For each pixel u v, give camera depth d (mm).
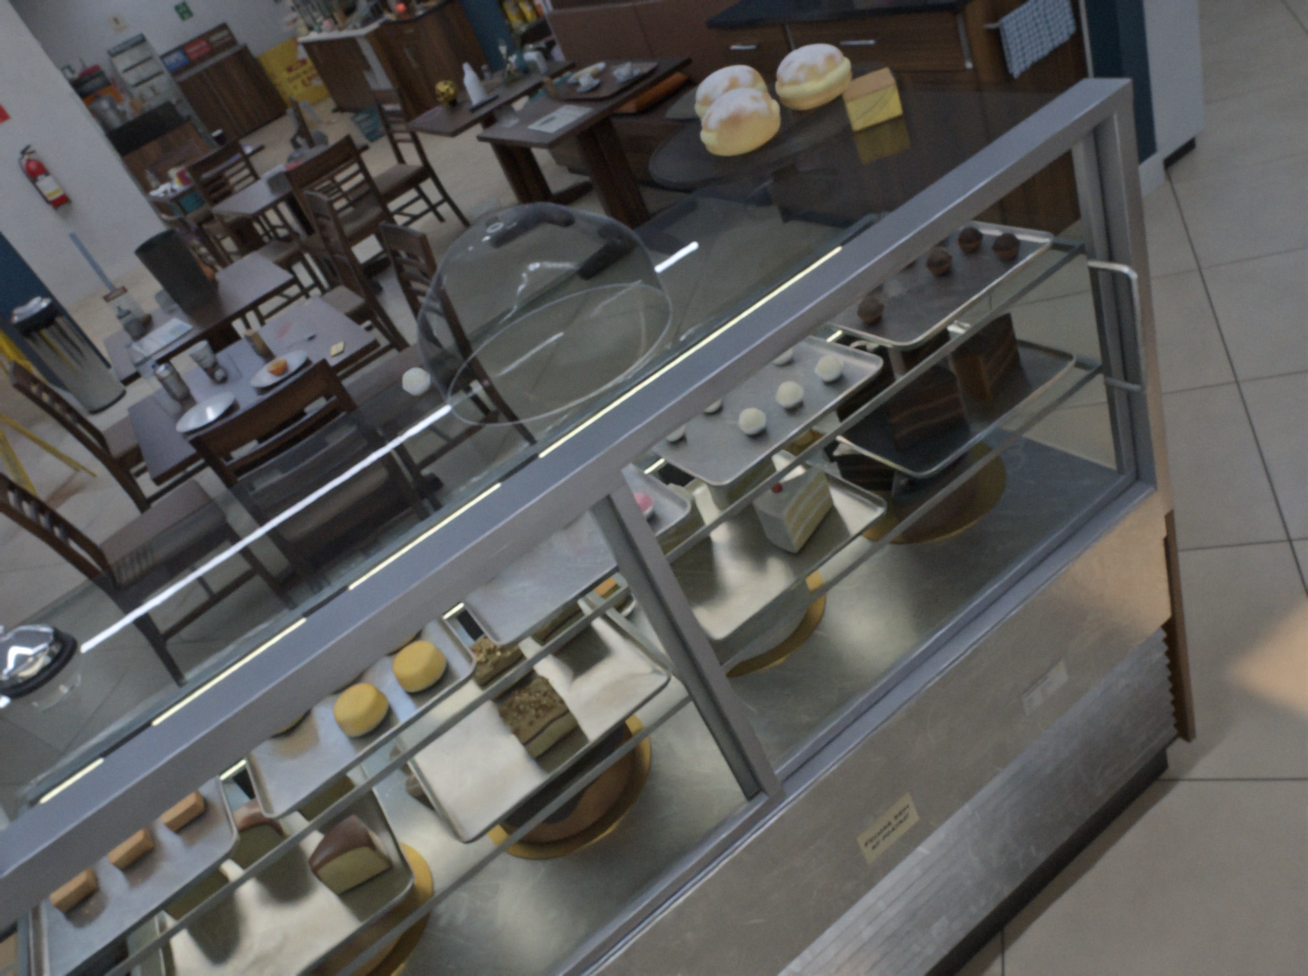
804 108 1127
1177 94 3345
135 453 4090
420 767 1251
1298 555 2080
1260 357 2579
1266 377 2519
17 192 8680
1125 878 1719
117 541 3370
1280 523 2159
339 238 4215
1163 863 1714
